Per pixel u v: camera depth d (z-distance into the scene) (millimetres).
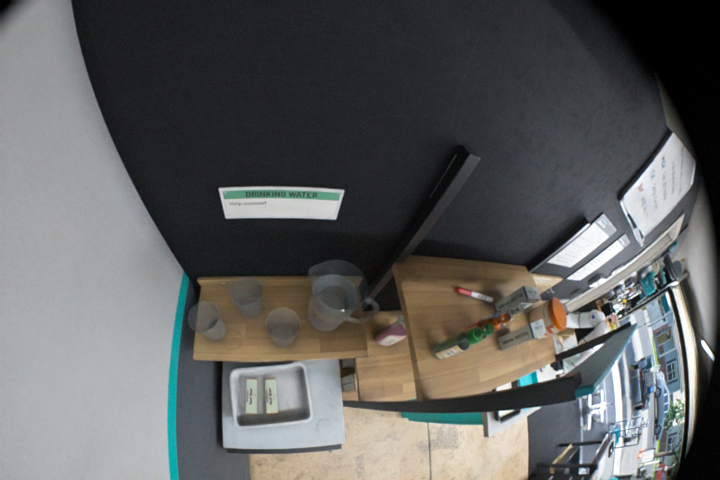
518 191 313
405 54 150
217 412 761
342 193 352
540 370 838
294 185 338
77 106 118
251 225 416
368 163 302
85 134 150
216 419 736
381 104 216
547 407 1570
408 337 448
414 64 160
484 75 145
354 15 115
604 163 158
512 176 284
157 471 292
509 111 178
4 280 81
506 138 220
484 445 1423
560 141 180
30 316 113
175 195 325
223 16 108
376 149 279
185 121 216
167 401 401
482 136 230
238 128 241
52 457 95
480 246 496
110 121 179
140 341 330
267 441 714
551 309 402
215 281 574
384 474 1330
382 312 871
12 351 85
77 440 142
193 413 533
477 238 465
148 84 156
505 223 406
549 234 422
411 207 385
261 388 795
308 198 360
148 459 278
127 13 64
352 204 381
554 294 933
